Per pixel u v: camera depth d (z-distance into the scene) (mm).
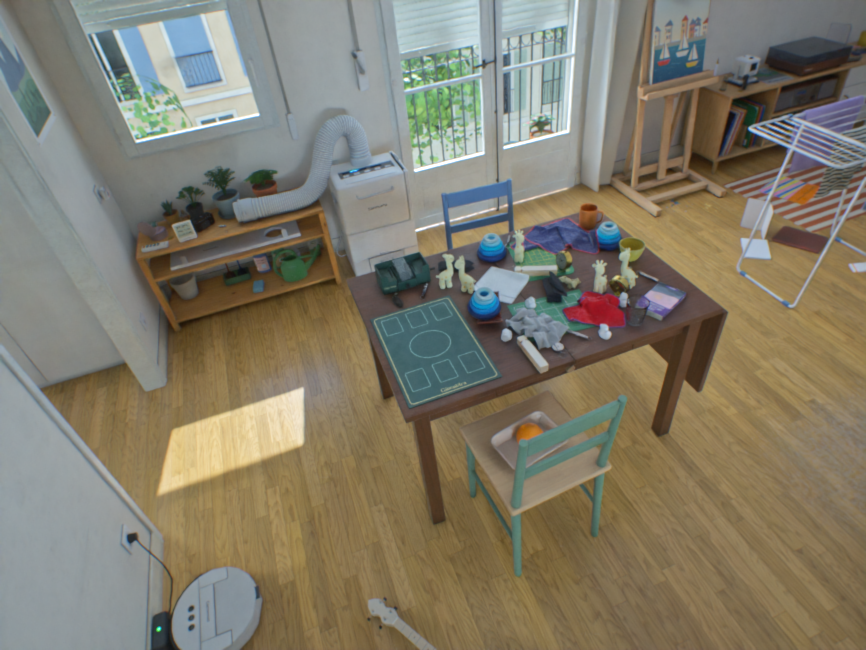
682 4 3430
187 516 2435
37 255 2682
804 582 1974
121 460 2711
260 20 2950
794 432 2444
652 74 3592
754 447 2407
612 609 1971
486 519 2281
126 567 1981
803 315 2987
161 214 3381
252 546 2296
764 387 2648
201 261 3268
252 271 3720
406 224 3464
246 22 2930
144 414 2930
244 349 3245
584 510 2267
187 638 1963
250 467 2600
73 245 2460
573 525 2223
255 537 2326
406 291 2295
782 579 1989
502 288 2237
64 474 1764
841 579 1969
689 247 3556
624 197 4108
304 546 2272
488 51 3423
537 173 4098
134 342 2852
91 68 2785
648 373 2788
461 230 2817
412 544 2232
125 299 2876
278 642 2002
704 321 2156
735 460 2369
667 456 2417
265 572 2206
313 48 3119
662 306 2030
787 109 4080
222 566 2243
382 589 2108
